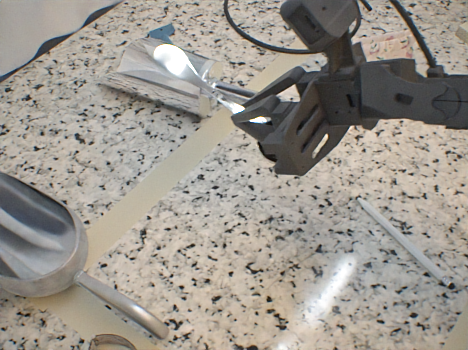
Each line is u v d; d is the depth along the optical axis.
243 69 0.855
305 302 0.612
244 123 0.532
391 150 0.753
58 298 0.613
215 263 0.642
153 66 0.834
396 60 0.421
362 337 0.587
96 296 0.571
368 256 0.649
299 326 0.595
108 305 0.572
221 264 0.641
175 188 0.710
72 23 0.897
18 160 0.738
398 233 0.658
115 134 0.768
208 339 0.585
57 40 0.993
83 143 0.757
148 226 0.673
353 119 0.455
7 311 0.603
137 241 0.660
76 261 0.568
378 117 0.436
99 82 0.799
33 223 0.652
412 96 0.402
